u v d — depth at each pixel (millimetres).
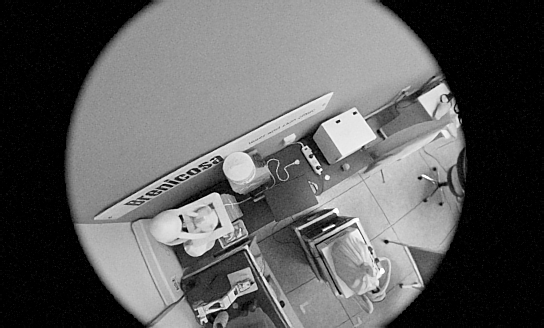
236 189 983
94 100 314
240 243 1966
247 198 1327
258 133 851
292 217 2026
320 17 424
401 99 2139
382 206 2033
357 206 2041
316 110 967
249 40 398
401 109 2347
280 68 549
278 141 1225
